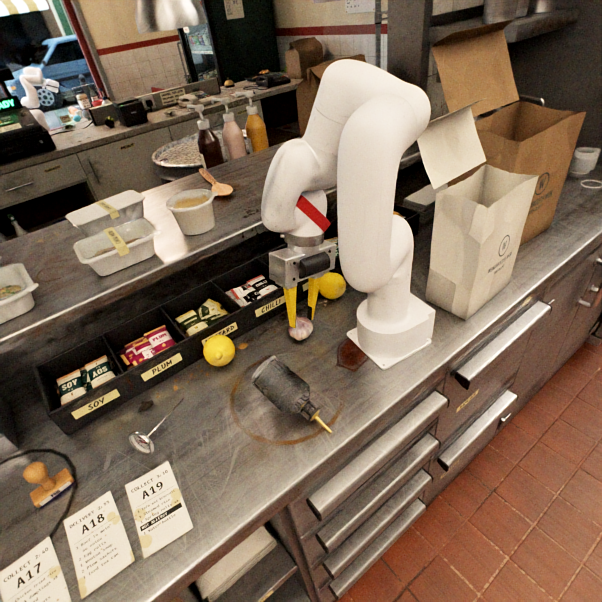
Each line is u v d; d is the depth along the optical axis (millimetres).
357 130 456
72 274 897
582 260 1065
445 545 1310
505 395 1188
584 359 1834
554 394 1708
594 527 1297
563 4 1265
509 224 767
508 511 1366
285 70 3391
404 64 1347
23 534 598
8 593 535
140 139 2461
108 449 700
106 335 853
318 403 727
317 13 3041
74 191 2865
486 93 957
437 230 792
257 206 1063
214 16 3131
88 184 2413
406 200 1201
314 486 663
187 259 909
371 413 698
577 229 1074
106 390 737
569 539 1279
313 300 842
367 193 491
